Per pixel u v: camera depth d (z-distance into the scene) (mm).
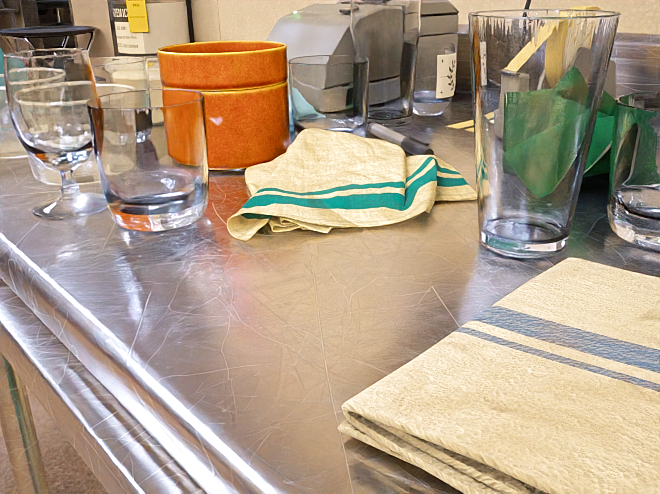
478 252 448
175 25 1601
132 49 1593
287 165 569
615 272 361
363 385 305
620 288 342
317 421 281
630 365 272
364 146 596
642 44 820
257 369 320
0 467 1617
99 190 597
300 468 255
